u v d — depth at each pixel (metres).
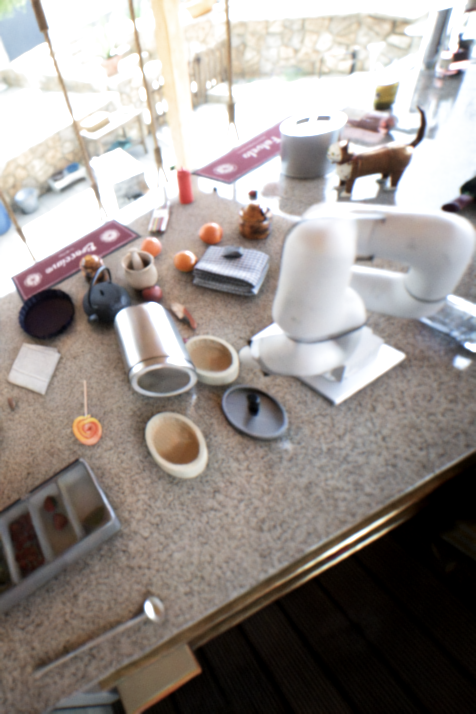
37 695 0.557
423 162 1.034
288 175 1.245
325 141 1.101
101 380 0.946
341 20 2.877
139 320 0.858
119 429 0.823
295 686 0.918
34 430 0.919
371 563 1.018
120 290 1.088
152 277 1.083
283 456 0.651
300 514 0.583
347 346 0.527
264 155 1.407
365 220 0.468
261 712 0.911
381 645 0.910
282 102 3.275
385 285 0.555
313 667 0.929
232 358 0.805
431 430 0.591
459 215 0.860
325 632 0.962
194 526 0.630
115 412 0.859
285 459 0.647
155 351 0.772
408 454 0.582
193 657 0.938
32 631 0.618
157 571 0.606
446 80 1.275
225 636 1.032
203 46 4.242
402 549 1.012
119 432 0.818
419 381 0.648
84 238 1.520
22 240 1.720
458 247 0.409
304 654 0.950
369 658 0.902
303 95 3.066
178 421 0.758
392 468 0.577
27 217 3.875
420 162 1.039
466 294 0.723
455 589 0.925
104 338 1.052
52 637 0.600
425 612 0.918
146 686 0.932
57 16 7.776
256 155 1.431
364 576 1.005
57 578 0.659
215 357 0.845
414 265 0.450
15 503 0.734
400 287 0.534
